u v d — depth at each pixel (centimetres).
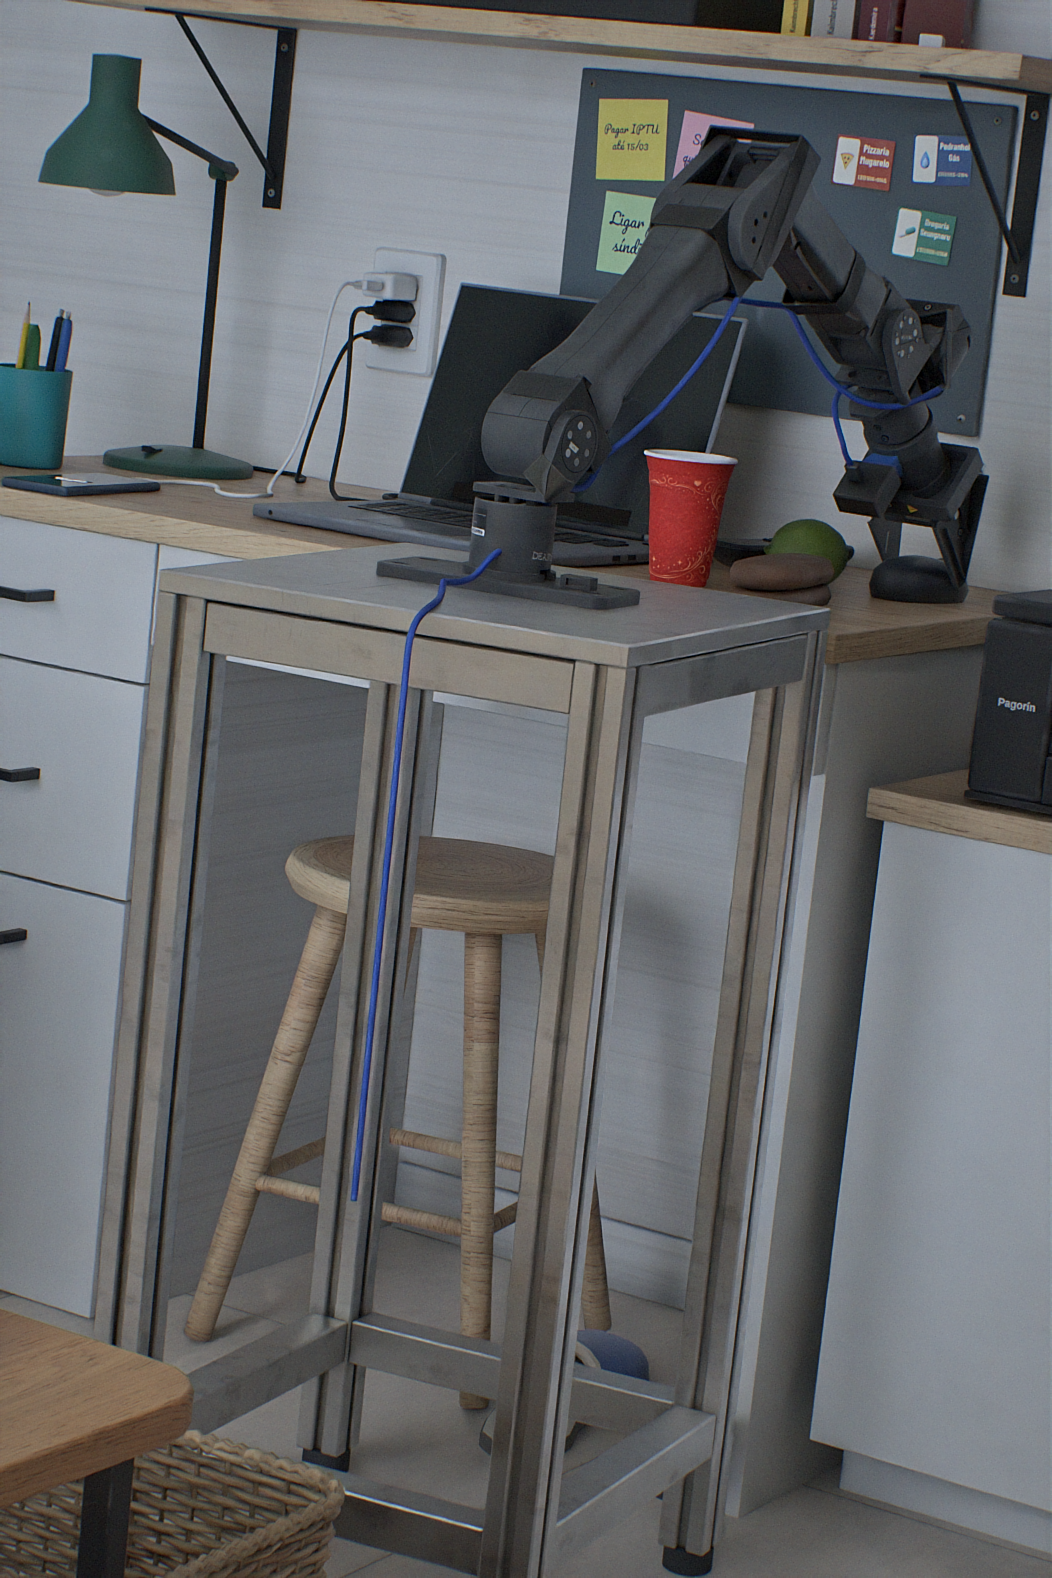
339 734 355.6
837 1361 307.1
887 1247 303.6
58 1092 339.2
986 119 332.7
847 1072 309.3
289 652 259.3
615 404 274.4
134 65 349.0
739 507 350.9
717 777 354.8
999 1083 296.9
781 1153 301.4
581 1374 295.8
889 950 301.1
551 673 250.8
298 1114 361.2
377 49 368.2
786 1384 309.9
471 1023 326.5
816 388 344.2
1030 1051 295.2
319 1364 299.5
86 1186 338.4
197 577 261.6
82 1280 339.6
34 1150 341.3
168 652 263.3
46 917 338.1
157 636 263.5
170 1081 268.5
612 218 354.2
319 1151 347.2
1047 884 293.1
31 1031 340.2
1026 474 334.8
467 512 343.4
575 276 357.0
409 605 257.0
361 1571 286.8
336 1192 302.3
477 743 369.1
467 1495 305.4
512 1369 257.7
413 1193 376.7
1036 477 334.3
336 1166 301.9
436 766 371.4
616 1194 365.0
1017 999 295.4
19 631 336.8
